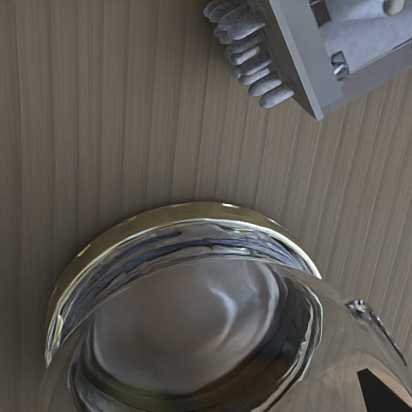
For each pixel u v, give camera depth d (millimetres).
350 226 144
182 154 125
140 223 123
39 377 146
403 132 135
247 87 121
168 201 130
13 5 105
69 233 129
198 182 129
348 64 95
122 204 128
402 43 95
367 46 94
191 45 115
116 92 116
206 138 125
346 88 126
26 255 129
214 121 123
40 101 114
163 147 124
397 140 135
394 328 165
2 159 118
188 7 111
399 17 93
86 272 122
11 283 132
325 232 143
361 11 91
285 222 140
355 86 126
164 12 111
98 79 114
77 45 110
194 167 128
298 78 93
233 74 115
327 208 140
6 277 131
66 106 115
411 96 130
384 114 131
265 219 131
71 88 114
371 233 147
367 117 131
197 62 117
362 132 132
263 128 127
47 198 124
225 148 127
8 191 121
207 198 132
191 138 124
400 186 142
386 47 95
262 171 132
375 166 137
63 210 126
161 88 118
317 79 94
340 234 145
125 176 125
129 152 123
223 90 121
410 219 147
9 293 133
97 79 114
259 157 130
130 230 123
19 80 111
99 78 114
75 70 112
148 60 114
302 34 90
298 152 131
